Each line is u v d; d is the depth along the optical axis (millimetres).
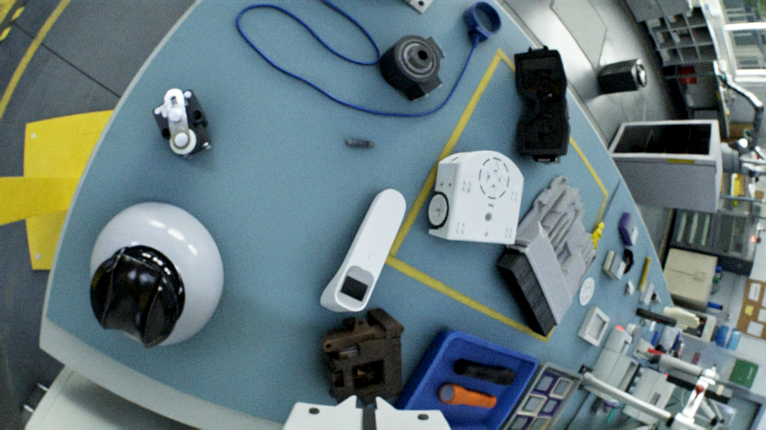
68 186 583
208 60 249
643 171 1723
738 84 2134
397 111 350
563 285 480
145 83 223
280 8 268
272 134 292
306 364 338
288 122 297
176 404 269
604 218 582
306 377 340
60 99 592
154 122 235
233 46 258
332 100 314
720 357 2103
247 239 294
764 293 1867
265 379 317
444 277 410
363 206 347
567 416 697
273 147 294
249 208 292
